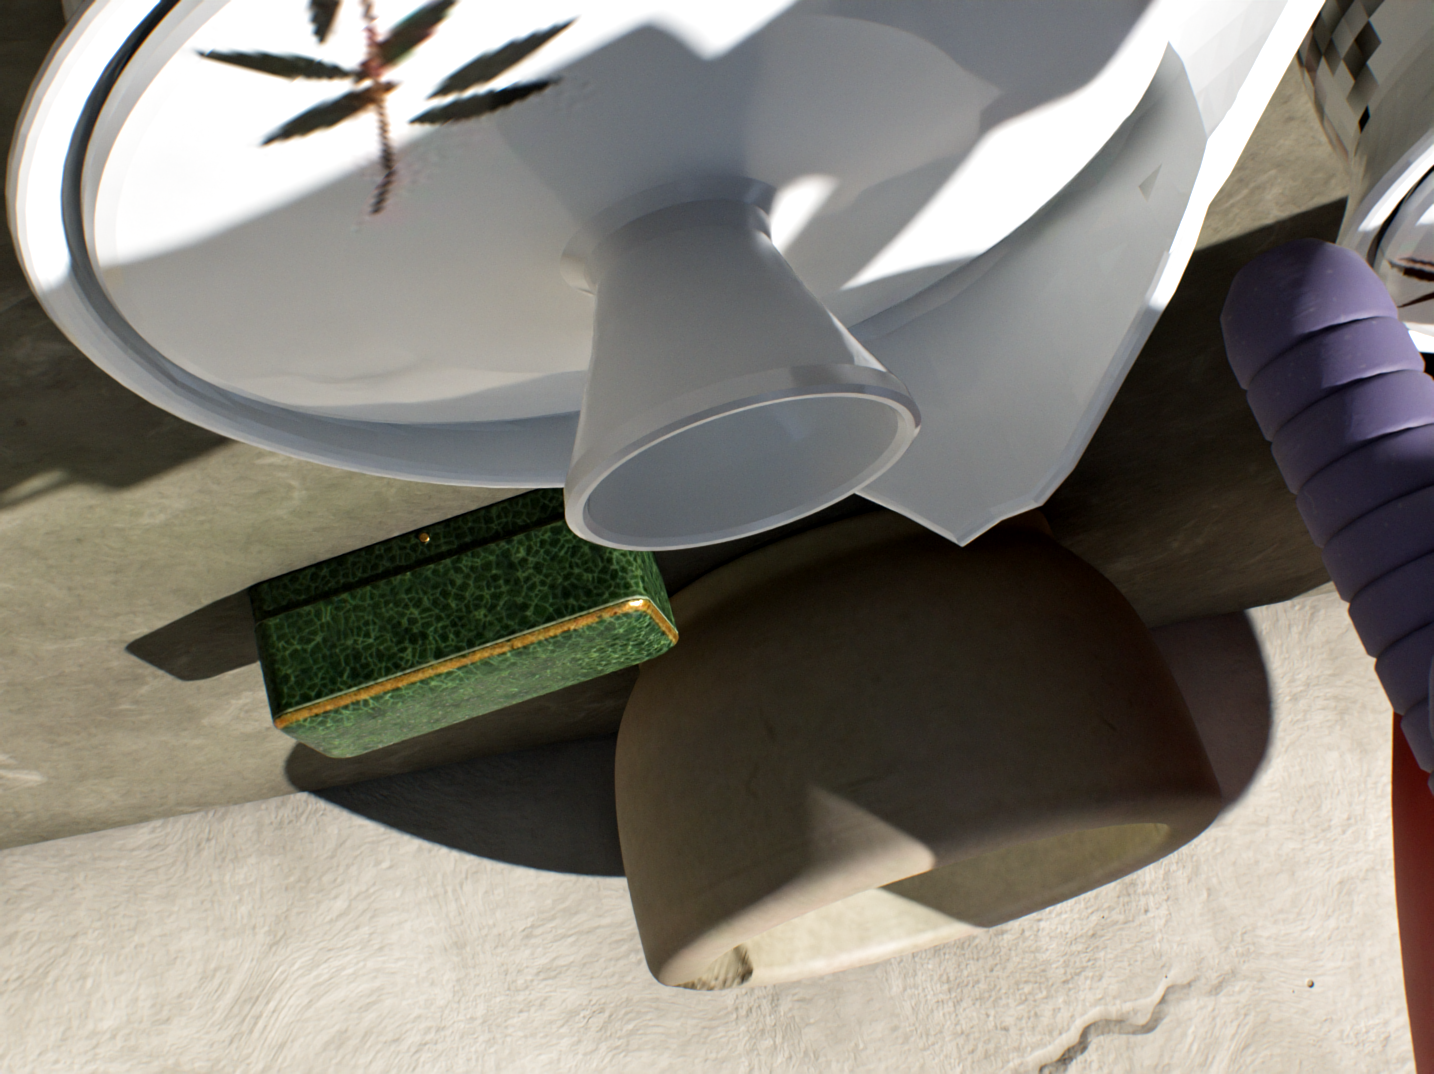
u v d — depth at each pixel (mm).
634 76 141
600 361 152
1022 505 195
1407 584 198
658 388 144
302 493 345
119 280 155
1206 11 170
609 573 362
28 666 382
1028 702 403
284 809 511
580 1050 507
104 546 342
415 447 196
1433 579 197
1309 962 569
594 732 529
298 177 144
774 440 165
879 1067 525
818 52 145
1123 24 159
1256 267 211
